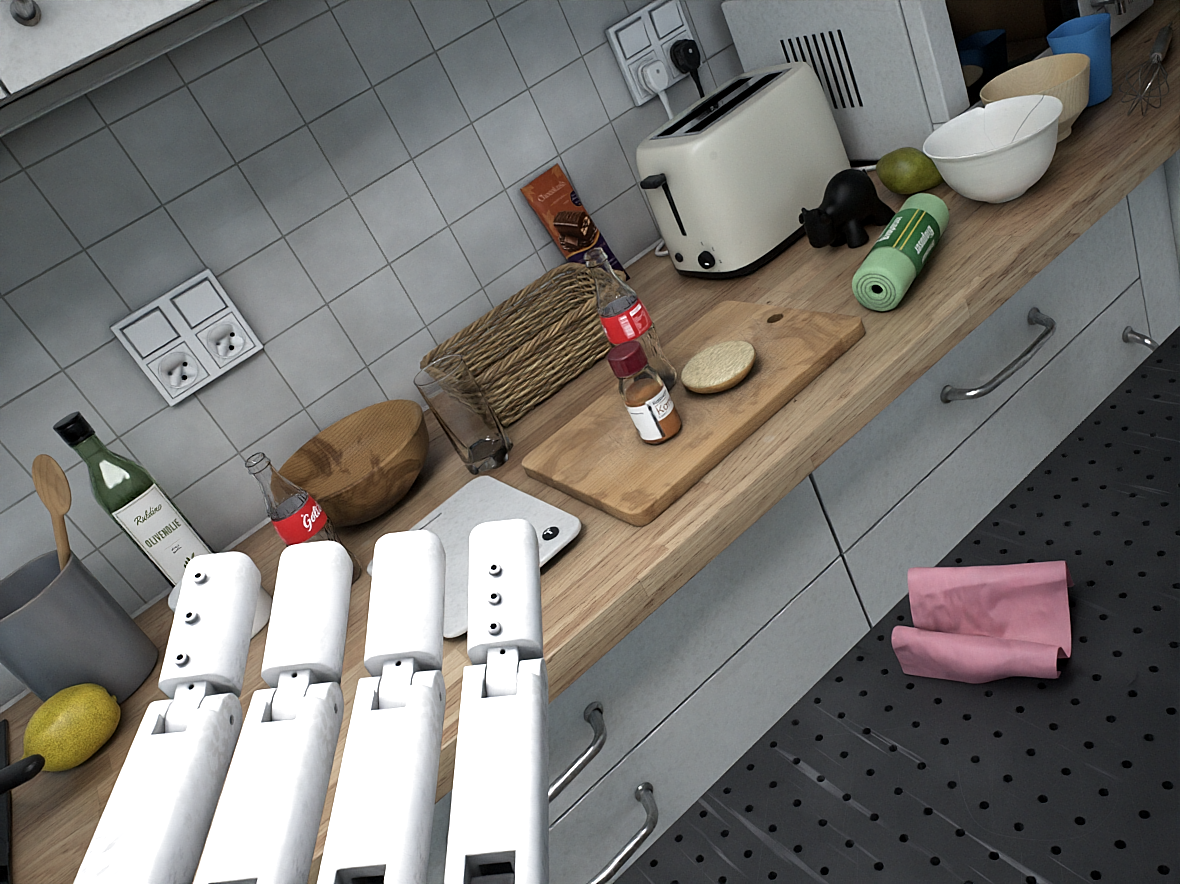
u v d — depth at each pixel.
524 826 0.149
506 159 1.341
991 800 0.627
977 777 0.644
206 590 0.193
